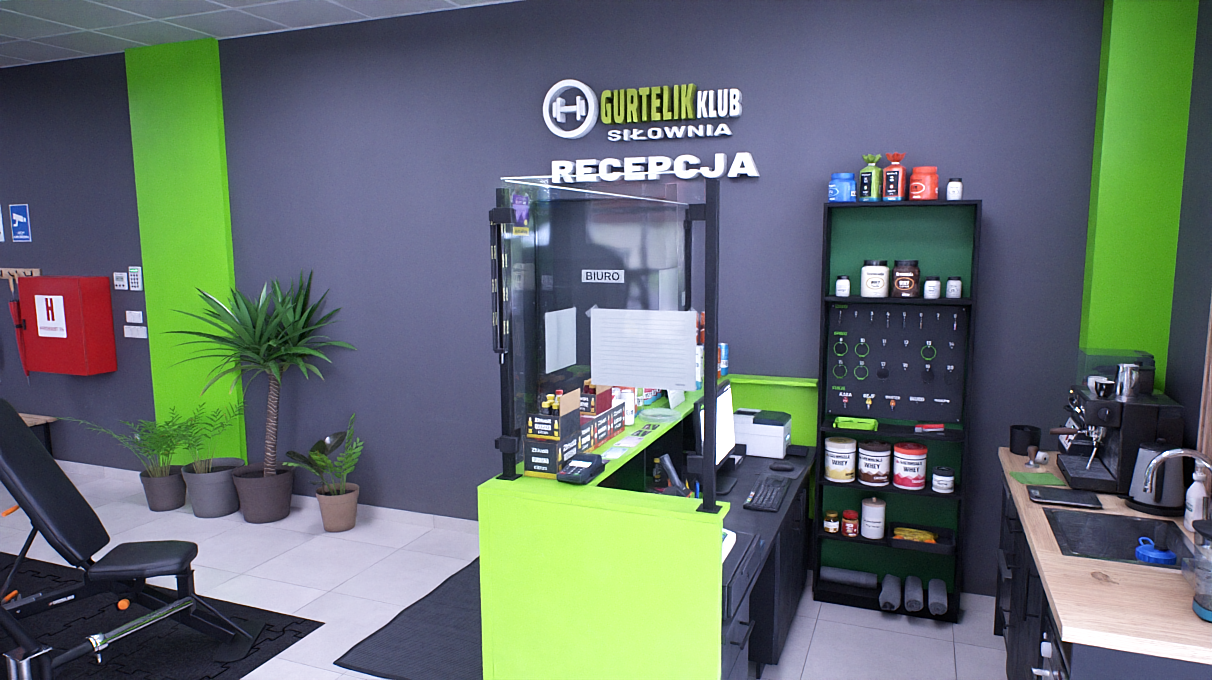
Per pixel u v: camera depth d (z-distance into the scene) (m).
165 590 4.094
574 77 4.235
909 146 3.669
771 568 3.149
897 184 3.559
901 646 3.494
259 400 5.365
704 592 2.064
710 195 1.961
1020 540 2.866
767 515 2.993
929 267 3.690
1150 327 3.254
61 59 5.633
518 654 2.306
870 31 3.668
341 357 5.058
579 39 4.197
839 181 3.629
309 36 4.836
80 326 5.588
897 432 3.678
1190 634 1.851
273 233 5.136
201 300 5.378
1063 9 3.378
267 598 3.996
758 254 3.990
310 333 5.127
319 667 3.351
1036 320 3.565
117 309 5.766
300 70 4.893
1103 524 2.631
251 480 4.947
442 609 3.854
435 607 3.874
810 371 3.968
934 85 3.598
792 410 3.989
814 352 3.949
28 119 5.861
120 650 3.499
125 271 5.685
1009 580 3.245
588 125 4.168
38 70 5.755
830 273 3.859
